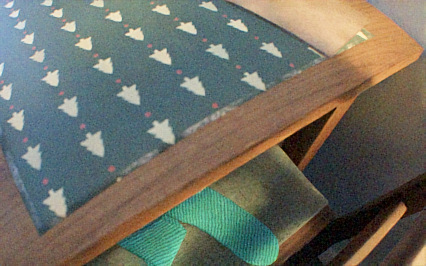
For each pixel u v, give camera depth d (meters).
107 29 0.257
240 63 0.245
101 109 0.218
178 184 0.199
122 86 0.228
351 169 0.624
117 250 0.453
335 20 0.285
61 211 0.187
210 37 0.256
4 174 0.194
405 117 0.423
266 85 0.237
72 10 0.273
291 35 0.266
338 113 0.438
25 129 0.209
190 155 0.208
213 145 0.212
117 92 0.225
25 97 0.221
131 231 0.206
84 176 0.197
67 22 0.263
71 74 0.232
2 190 0.189
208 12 0.274
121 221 0.188
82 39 0.251
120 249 0.454
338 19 0.286
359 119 0.524
